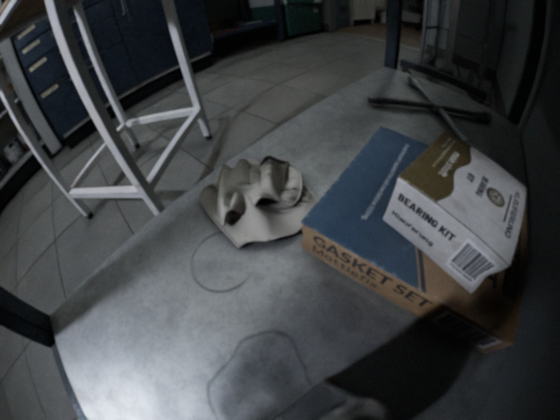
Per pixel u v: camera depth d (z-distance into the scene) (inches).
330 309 8.61
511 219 5.12
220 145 30.28
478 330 5.51
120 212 24.71
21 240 24.28
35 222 26.54
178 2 38.57
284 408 6.33
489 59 43.05
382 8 104.84
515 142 14.11
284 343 7.97
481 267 5.33
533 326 5.17
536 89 11.88
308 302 8.92
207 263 10.53
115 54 36.29
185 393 6.80
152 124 38.57
